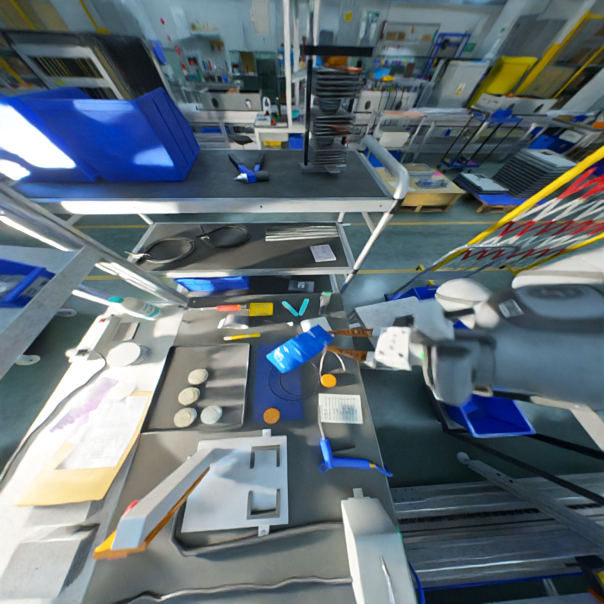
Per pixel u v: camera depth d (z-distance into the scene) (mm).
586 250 2065
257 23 1813
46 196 393
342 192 430
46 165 394
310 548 366
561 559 498
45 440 456
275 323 660
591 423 480
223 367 564
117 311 676
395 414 1106
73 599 328
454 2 4628
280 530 377
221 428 457
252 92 2929
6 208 281
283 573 348
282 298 725
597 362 121
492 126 3271
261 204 412
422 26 4943
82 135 346
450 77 3185
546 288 172
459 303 476
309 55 309
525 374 143
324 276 1115
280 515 386
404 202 2339
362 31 4972
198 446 449
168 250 763
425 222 2334
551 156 2264
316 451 454
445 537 652
